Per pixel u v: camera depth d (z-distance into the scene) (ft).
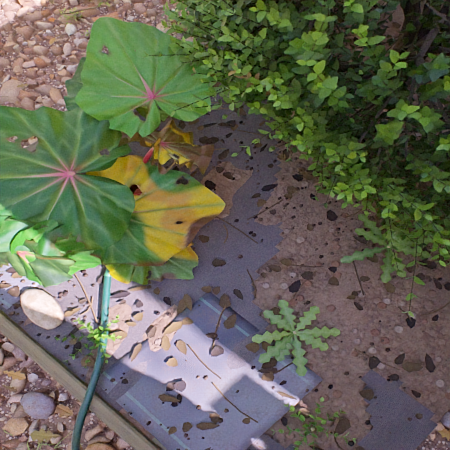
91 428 2.613
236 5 1.581
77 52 3.761
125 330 2.570
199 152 2.400
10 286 2.668
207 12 1.569
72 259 2.241
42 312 2.523
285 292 2.660
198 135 3.109
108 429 2.605
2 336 2.834
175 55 2.150
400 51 3.016
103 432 2.605
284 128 1.925
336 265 2.746
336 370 2.482
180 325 2.557
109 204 2.211
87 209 2.169
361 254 2.688
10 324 2.531
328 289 2.683
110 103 2.204
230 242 2.794
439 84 1.333
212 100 3.238
